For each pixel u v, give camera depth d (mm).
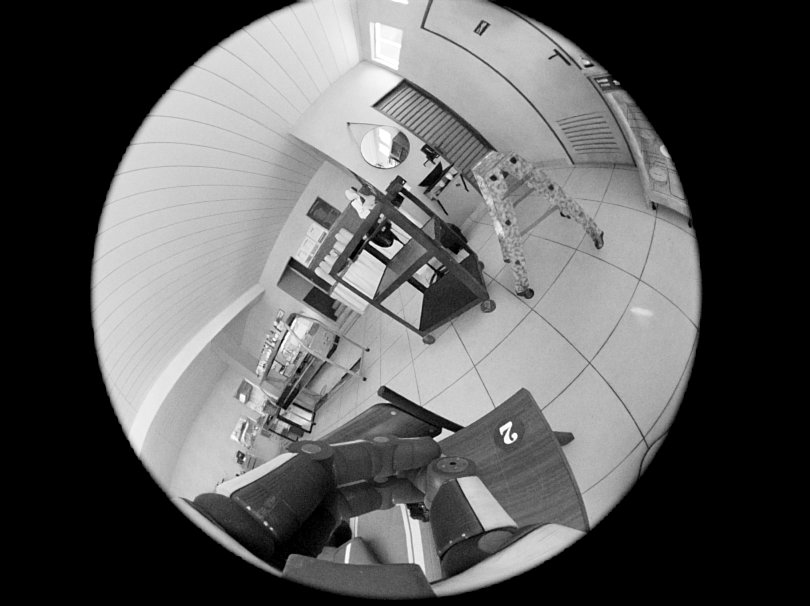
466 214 2334
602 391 374
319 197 3752
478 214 2330
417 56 904
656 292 235
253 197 2089
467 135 1926
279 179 2420
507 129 1392
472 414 903
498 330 1131
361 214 2383
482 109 1345
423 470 74
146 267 613
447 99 1522
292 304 4800
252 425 6456
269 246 3861
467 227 2402
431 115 1798
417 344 1853
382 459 76
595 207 734
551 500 54
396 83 1475
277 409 2552
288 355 4898
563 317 755
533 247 1206
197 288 1778
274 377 2961
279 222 3584
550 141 1044
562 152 1029
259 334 5160
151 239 585
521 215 1517
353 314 4875
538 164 1513
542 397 631
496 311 1240
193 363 1821
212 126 583
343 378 2688
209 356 2929
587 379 475
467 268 1518
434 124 1861
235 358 2569
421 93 1614
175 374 1310
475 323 1358
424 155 1989
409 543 98
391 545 103
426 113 1782
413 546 90
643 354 242
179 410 1527
